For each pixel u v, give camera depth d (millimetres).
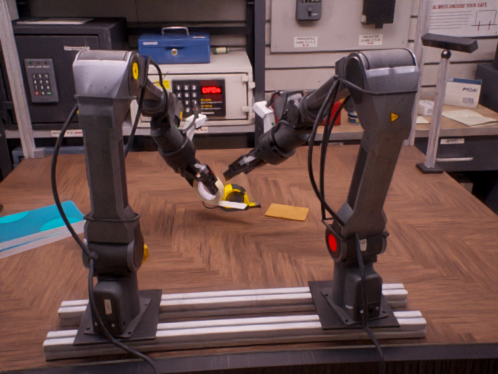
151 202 1326
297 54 2162
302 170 1520
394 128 676
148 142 2270
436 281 988
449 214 1246
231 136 2282
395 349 822
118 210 760
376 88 662
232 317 890
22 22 1708
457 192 1364
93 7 2049
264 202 1317
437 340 837
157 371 752
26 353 823
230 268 1032
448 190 1376
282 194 1362
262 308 895
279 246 1110
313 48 2137
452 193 1358
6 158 1770
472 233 1160
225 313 894
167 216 1250
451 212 1256
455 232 1164
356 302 804
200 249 1102
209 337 814
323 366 800
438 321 880
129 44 2108
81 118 716
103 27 1629
